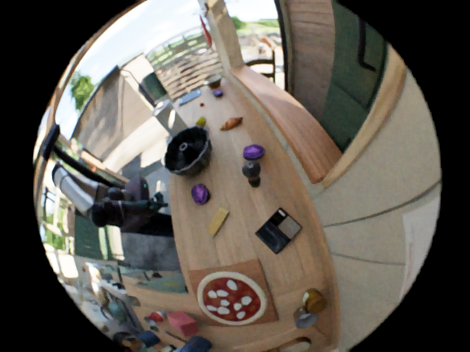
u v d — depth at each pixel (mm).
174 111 576
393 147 58
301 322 198
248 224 433
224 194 499
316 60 609
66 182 130
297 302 267
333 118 248
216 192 511
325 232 301
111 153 3187
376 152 89
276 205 437
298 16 290
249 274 347
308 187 357
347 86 146
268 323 246
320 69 644
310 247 348
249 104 621
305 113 325
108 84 1335
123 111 2285
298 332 176
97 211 191
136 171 2130
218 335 238
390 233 69
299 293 283
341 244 215
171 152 601
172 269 1221
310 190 348
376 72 54
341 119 210
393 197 69
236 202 476
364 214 133
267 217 428
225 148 590
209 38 489
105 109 1842
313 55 588
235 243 415
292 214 410
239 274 347
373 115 71
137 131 2956
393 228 64
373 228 109
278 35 3975
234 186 503
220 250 415
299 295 280
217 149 599
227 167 546
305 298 241
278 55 3351
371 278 84
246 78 495
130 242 1506
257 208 449
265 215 432
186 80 2496
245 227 431
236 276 343
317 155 265
